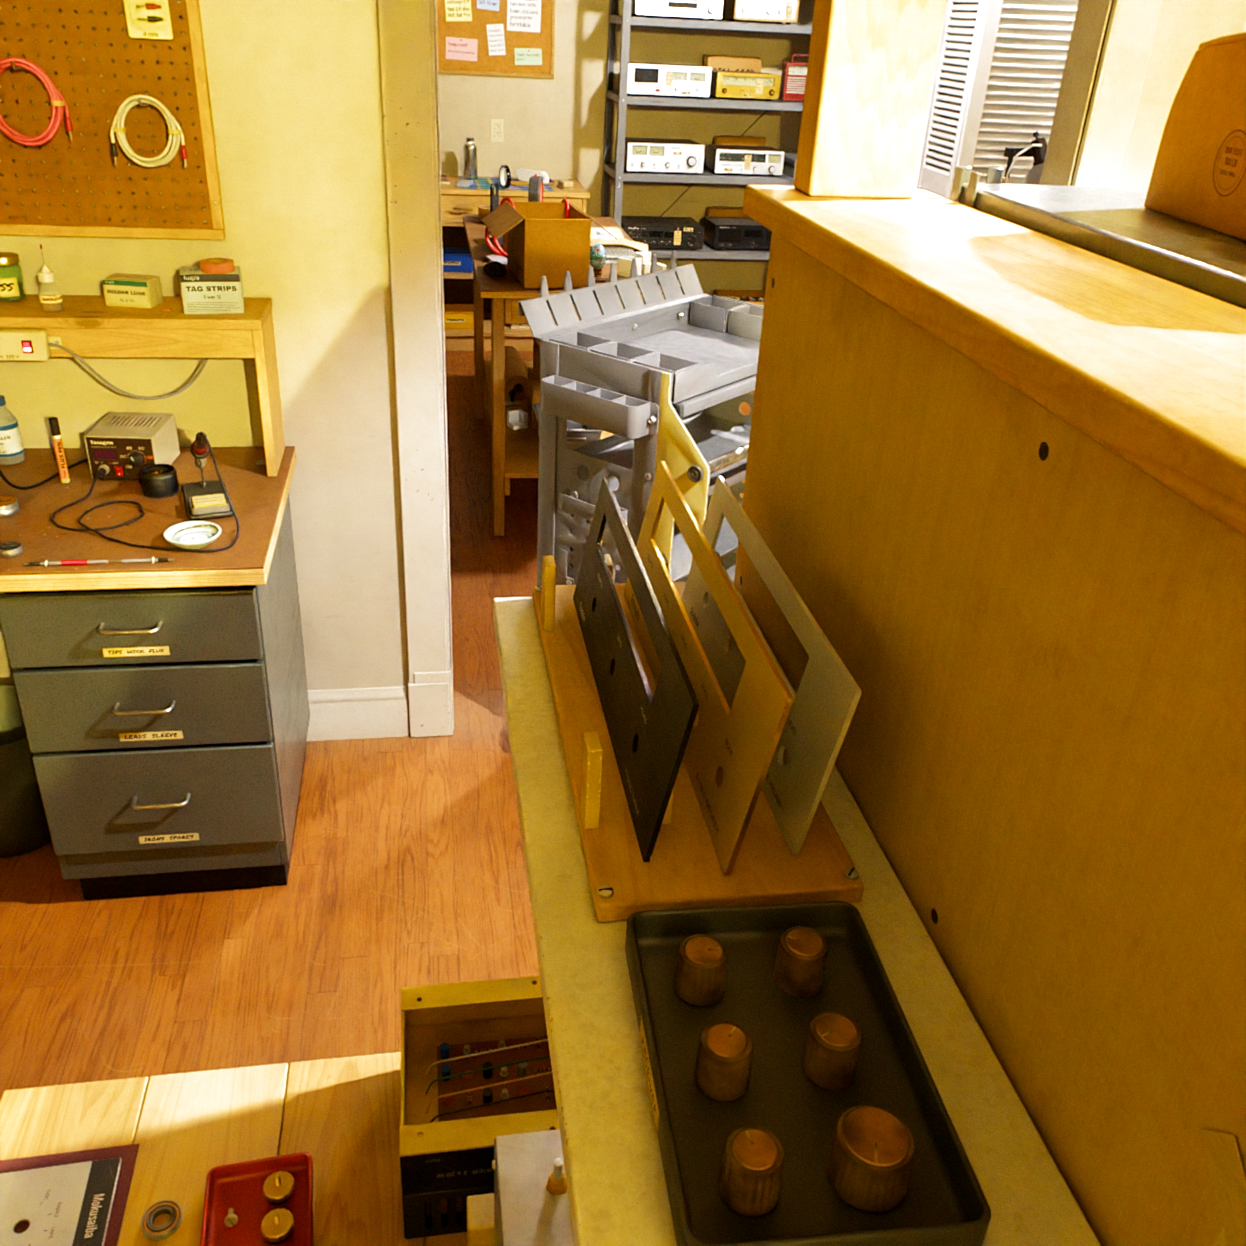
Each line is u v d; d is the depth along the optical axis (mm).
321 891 2358
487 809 2623
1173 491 353
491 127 6010
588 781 597
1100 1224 436
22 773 2321
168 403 2398
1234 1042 359
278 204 2248
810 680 608
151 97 2061
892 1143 433
